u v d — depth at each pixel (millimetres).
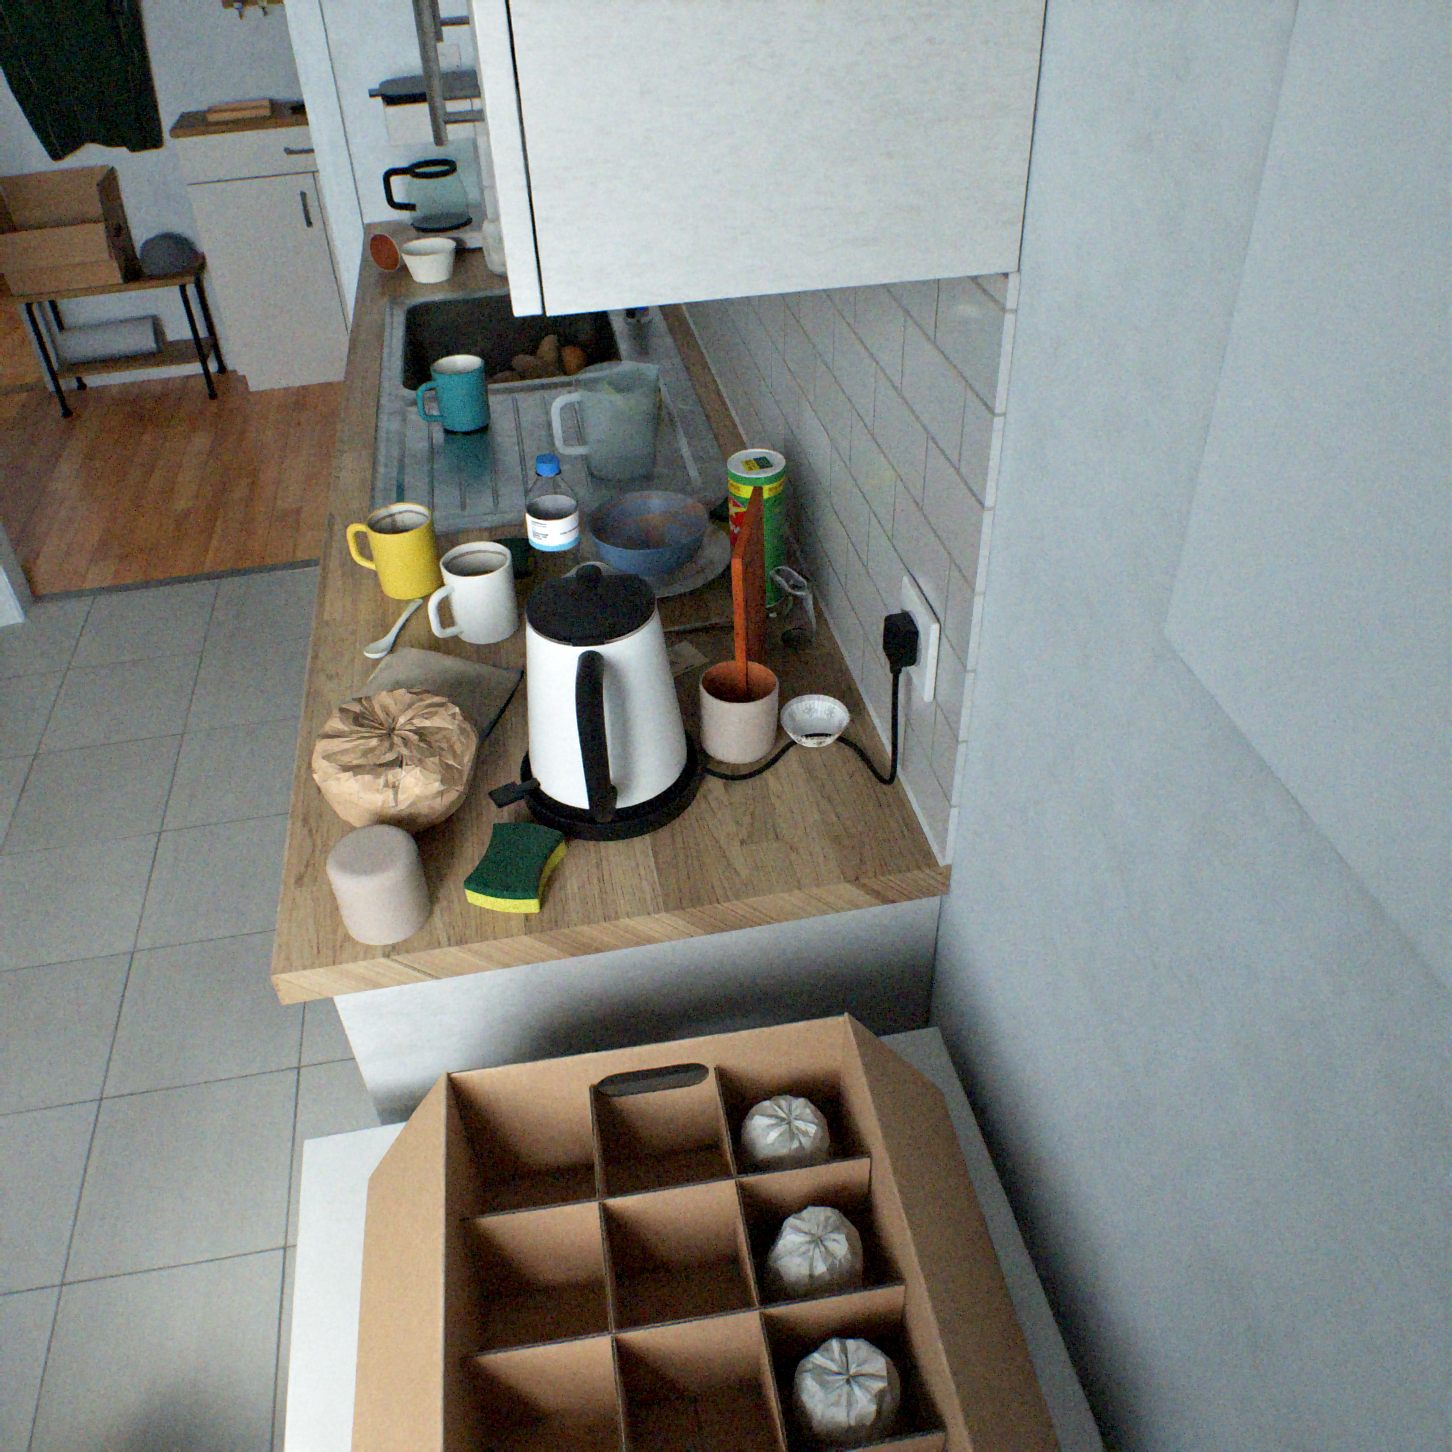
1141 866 761
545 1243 956
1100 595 763
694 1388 925
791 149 731
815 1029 1017
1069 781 854
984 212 777
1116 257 678
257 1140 1974
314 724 1342
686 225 747
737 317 1773
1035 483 836
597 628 1081
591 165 715
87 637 3119
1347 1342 599
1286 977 614
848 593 1363
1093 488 750
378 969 1090
